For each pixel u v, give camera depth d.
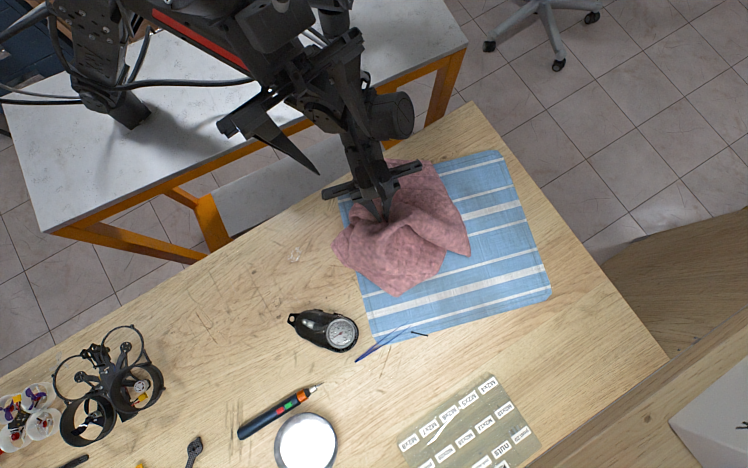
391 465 0.583
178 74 0.689
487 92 1.677
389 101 0.442
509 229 0.658
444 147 0.697
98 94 0.552
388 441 0.590
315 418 0.589
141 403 0.605
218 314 0.635
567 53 1.716
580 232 1.536
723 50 1.712
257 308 0.636
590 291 0.637
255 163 1.614
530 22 1.754
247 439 0.593
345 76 0.333
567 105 1.660
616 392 0.603
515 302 0.630
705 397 0.239
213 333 0.628
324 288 0.643
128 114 0.634
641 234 1.532
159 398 0.607
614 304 0.632
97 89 0.545
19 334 1.468
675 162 1.598
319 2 0.596
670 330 0.700
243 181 1.257
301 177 1.258
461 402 0.564
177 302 0.640
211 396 0.607
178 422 0.599
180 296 0.642
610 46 1.722
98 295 1.498
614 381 0.606
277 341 0.624
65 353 0.623
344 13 0.653
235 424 0.597
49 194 0.641
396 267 0.590
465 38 0.700
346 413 0.599
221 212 1.234
